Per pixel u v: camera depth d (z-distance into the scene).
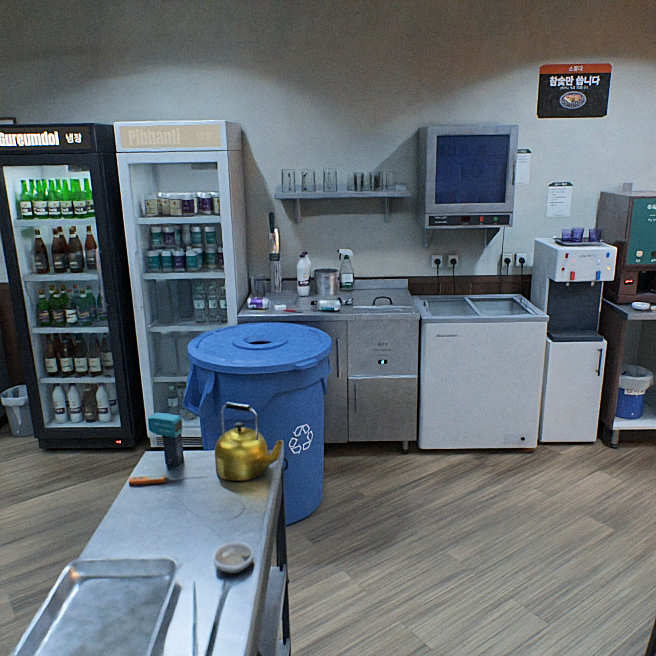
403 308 3.431
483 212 3.478
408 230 3.856
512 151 3.369
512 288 3.956
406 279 3.896
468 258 3.902
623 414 3.691
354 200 3.807
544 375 3.607
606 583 2.532
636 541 2.795
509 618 2.354
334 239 3.876
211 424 2.853
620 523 2.929
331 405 3.490
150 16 3.527
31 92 3.649
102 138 3.267
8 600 2.497
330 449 3.698
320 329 3.365
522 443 3.576
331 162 3.745
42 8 3.521
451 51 3.564
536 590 2.499
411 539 2.838
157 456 1.903
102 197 3.256
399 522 2.968
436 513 3.035
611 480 3.303
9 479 3.423
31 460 3.631
